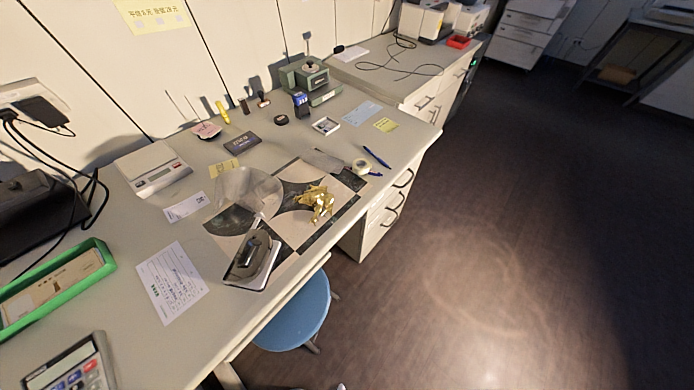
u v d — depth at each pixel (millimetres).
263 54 843
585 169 1772
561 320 1104
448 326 1070
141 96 640
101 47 535
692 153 1948
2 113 449
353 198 616
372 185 647
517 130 2055
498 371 972
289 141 751
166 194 601
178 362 387
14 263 477
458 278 1211
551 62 2998
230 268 432
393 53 1134
